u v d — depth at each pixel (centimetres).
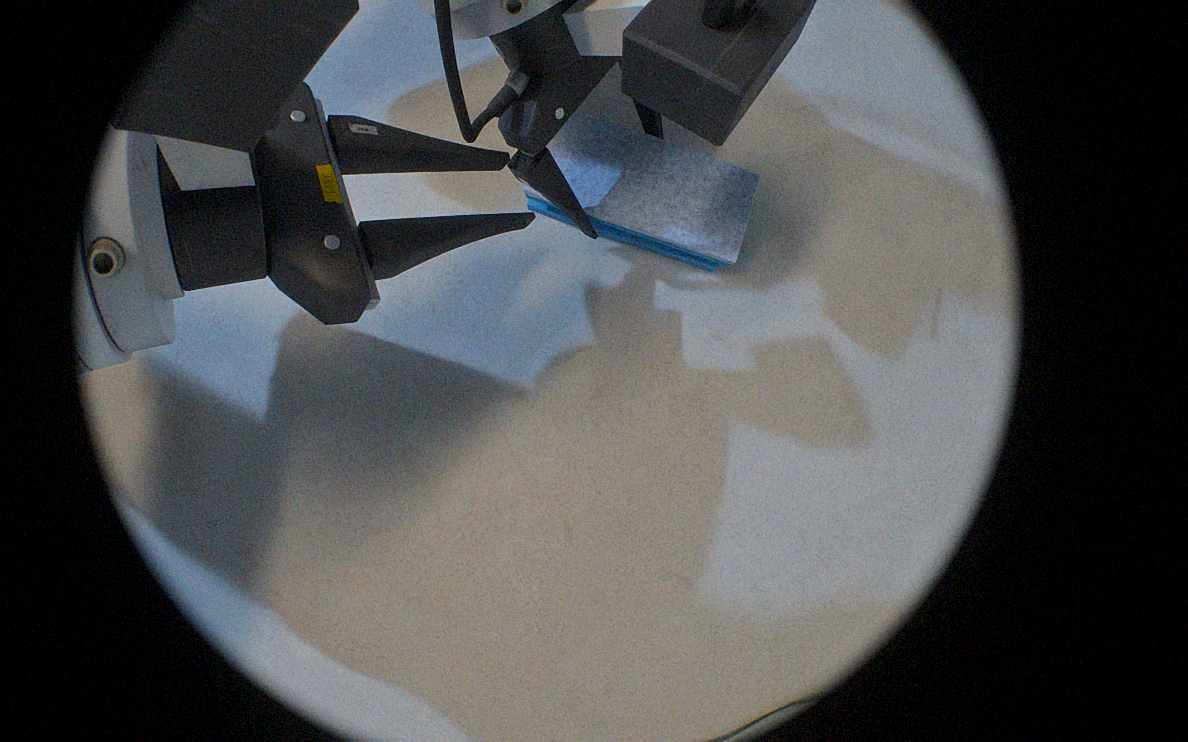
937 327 33.0
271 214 13.8
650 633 31.1
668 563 31.6
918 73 35.0
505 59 20.2
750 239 33.6
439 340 33.0
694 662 30.8
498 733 30.3
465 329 33.1
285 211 14.2
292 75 7.4
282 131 15.1
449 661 30.9
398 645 31.0
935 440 32.1
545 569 31.6
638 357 32.9
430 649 31.0
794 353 32.9
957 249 33.5
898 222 33.7
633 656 30.9
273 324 33.2
